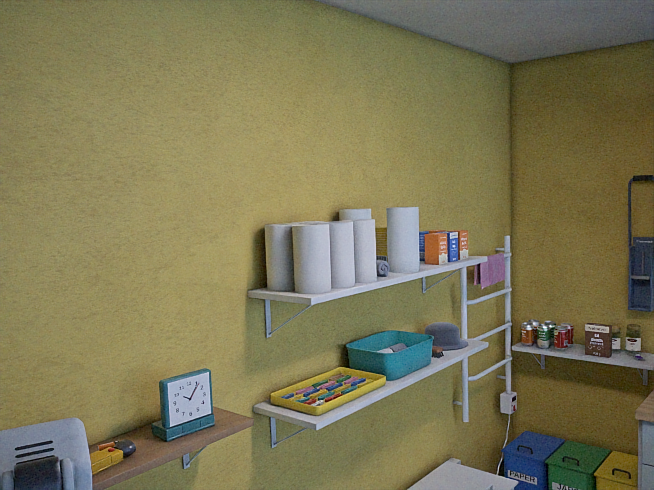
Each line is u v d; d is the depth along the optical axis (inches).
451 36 103.13
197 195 67.31
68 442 22.06
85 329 57.82
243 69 71.81
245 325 73.40
